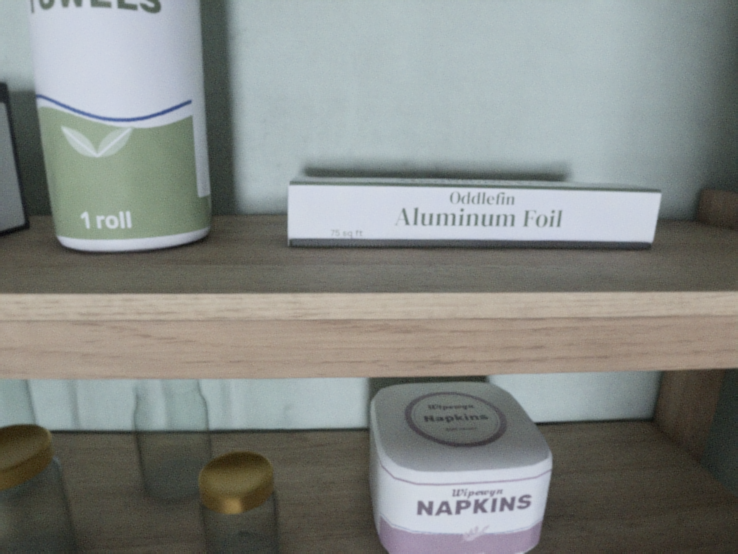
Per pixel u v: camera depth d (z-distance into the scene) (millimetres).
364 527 479
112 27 309
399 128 546
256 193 556
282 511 498
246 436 625
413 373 294
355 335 285
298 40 513
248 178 550
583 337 296
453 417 478
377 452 442
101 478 536
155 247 362
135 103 327
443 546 422
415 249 388
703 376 584
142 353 279
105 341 275
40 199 539
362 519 489
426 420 473
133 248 354
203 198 391
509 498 413
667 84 552
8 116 417
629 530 475
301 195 377
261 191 555
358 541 461
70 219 344
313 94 529
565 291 284
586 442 623
